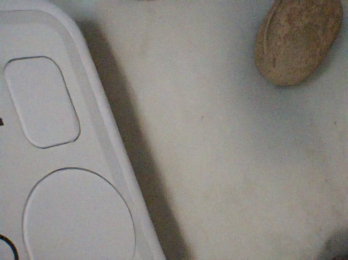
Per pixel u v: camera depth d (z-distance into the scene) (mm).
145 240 154
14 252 132
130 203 155
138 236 153
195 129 202
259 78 217
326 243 211
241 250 197
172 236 189
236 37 218
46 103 148
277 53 196
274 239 203
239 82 214
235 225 198
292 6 203
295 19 199
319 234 211
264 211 204
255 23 223
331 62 233
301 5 203
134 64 199
